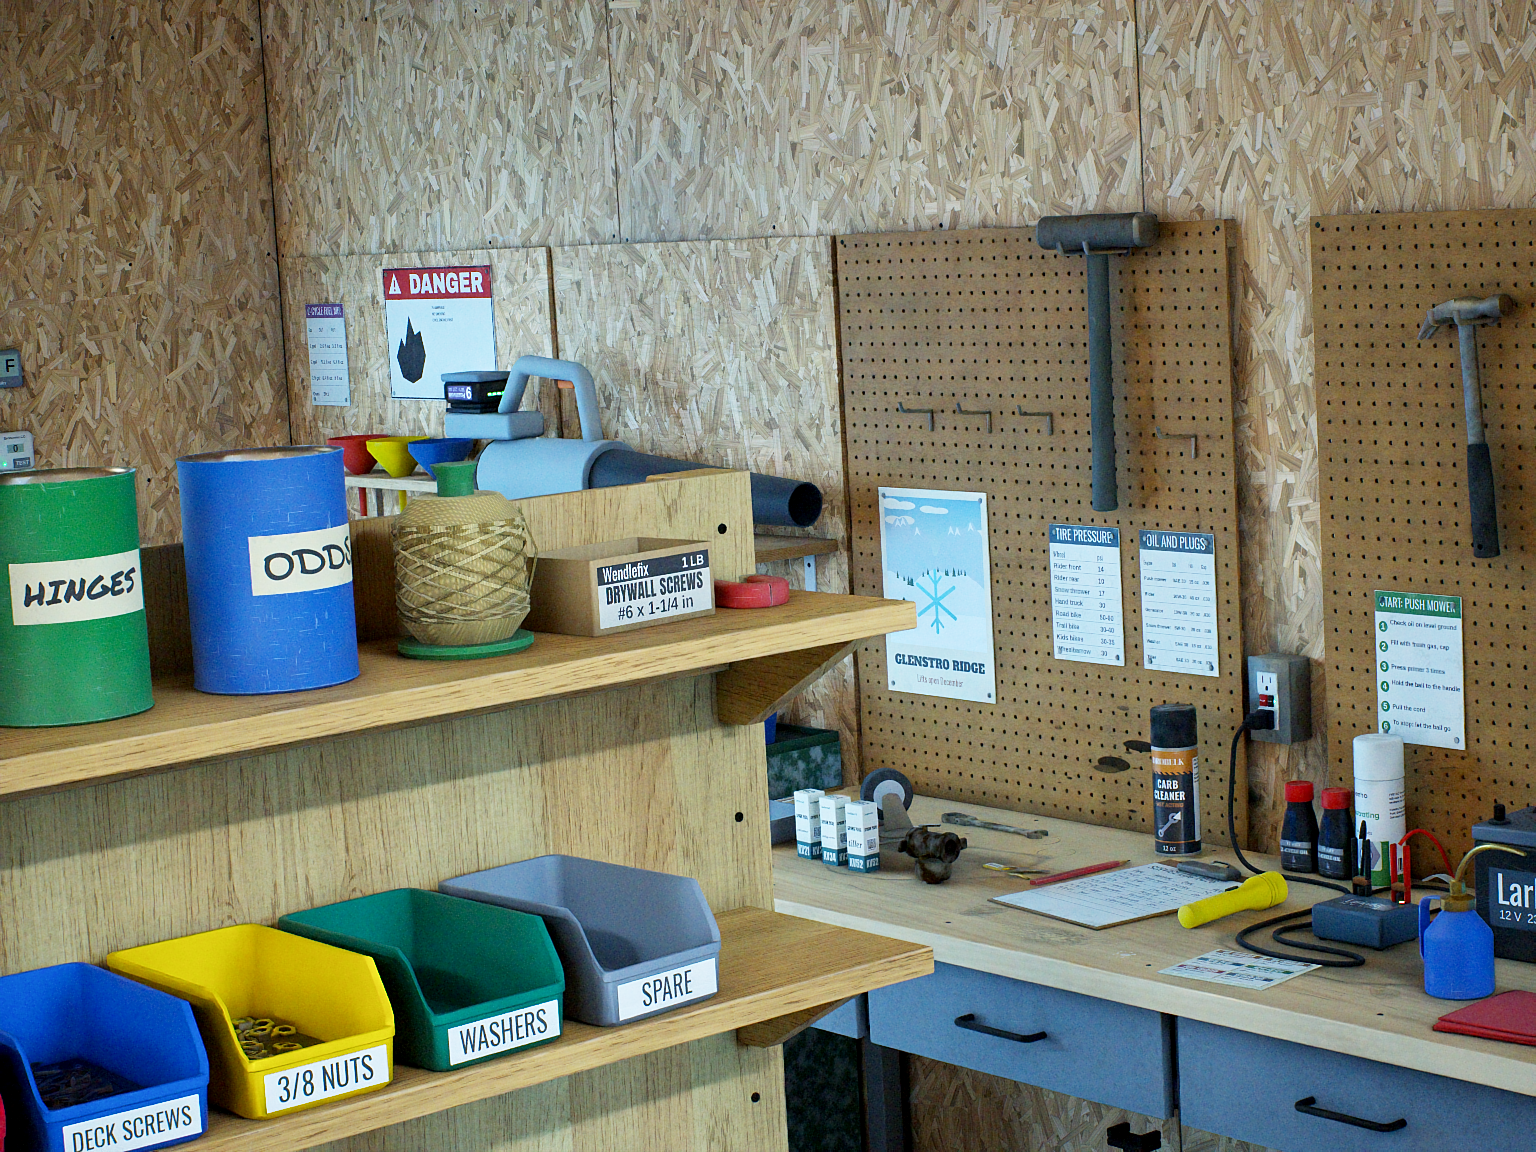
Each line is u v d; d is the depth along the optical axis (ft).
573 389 17.393
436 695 5.886
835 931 6.979
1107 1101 12.008
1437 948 11.071
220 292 19.547
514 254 17.679
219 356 19.571
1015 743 14.855
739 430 16.276
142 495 19.272
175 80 19.243
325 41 19.042
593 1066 6.188
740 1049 7.302
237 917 6.381
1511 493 12.390
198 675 5.948
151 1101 5.568
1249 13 13.245
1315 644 13.402
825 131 15.497
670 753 7.108
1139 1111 11.876
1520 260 12.213
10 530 5.579
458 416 17.443
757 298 16.024
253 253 19.686
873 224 15.304
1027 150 14.400
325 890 6.518
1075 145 14.154
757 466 16.196
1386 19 12.676
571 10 17.027
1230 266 13.512
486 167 17.853
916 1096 15.880
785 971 6.643
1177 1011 11.504
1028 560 14.627
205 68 19.376
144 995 5.818
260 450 6.135
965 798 15.185
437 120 18.187
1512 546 12.419
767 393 16.057
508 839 6.822
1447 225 12.488
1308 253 13.159
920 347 15.032
